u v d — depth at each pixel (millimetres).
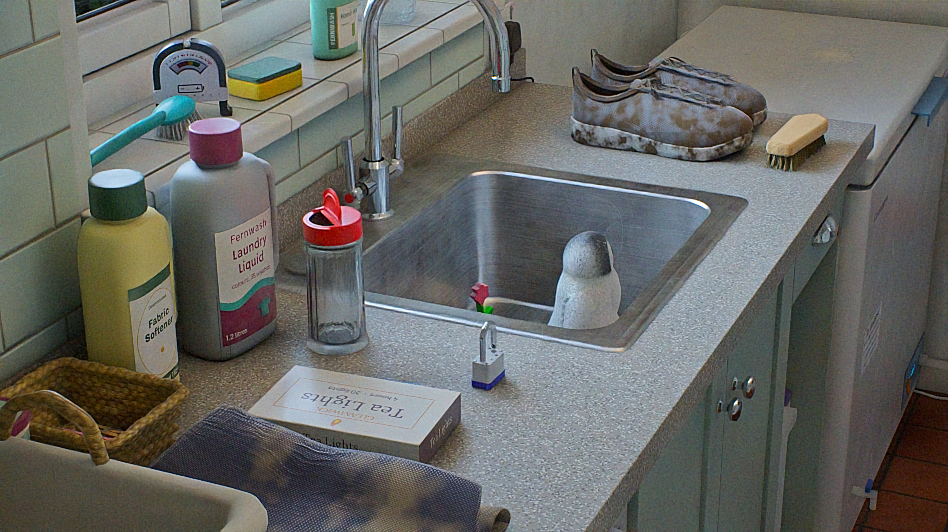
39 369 1671
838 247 2687
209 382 1790
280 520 1488
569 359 1834
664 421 1703
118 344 1678
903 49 3215
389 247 2183
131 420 1670
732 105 2526
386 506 1493
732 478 2228
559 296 2115
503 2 2619
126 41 2082
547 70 2957
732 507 2294
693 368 1811
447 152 2489
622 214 2340
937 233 3572
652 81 2476
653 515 1877
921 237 3327
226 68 2247
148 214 1681
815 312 2739
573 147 2506
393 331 1905
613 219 2348
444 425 1652
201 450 1532
